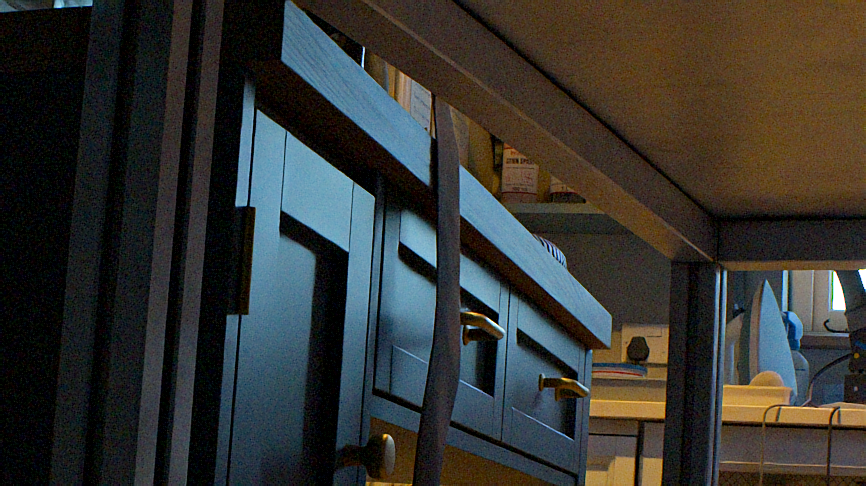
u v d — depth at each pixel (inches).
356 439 46.39
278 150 40.34
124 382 26.45
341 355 45.07
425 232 51.98
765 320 126.56
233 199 37.99
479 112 40.12
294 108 41.89
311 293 44.03
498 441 61.92
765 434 116.04
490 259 59.12
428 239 52.31
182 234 27.38
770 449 115.78
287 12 38.27
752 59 38.46
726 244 55.00
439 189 49.72
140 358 26.38
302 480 43.86
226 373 37.84
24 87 40.38
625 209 48.76
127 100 27.43
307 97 40.80
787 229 53.96
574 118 43.16
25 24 40.59
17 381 39.48
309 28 39.63
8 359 39.64
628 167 47.05
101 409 26.94
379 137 44.75
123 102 27.47
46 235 39.65
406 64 36.85
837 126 43.03
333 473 44.78
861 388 117.92
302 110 42.01
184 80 27.23
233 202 37.98
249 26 38.34
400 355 49.91
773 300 127.74
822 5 34.20
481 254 58.38
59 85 40.02
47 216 39.70
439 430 49.64
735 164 48.18
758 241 54.44
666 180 50.30
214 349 37.72
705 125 44.50
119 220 27.22
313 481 44.64
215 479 37.47
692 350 55.40
